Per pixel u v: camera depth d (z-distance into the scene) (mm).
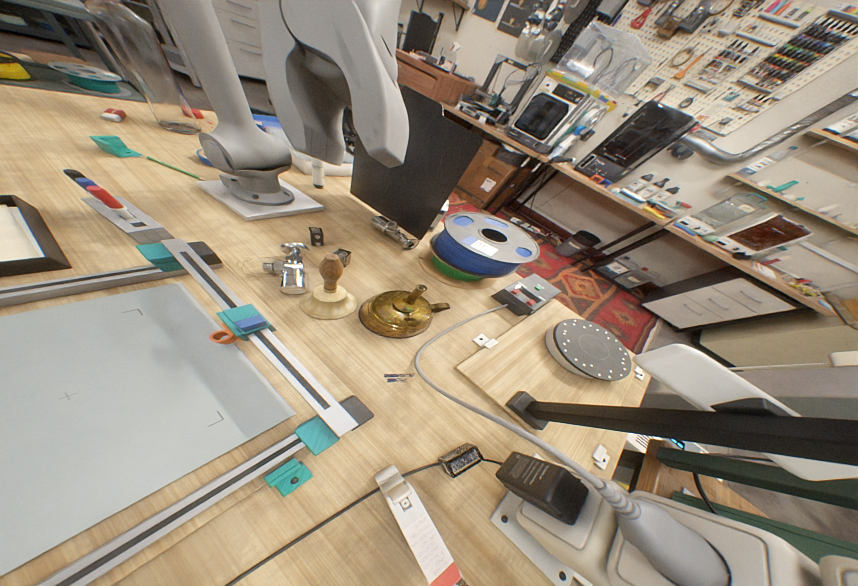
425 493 250
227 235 394
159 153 476
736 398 170
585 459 317
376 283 424
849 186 1376
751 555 128
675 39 1433
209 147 340
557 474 206
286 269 344
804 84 1272
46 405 199
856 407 286
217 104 310
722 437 162
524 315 491
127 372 229
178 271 305
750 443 152
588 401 382
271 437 234
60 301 255
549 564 240
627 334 1742
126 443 199
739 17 1269
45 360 217
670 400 441
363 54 149
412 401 308
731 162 1545
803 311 1451
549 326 476
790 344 1530
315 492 226
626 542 160
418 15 1736
